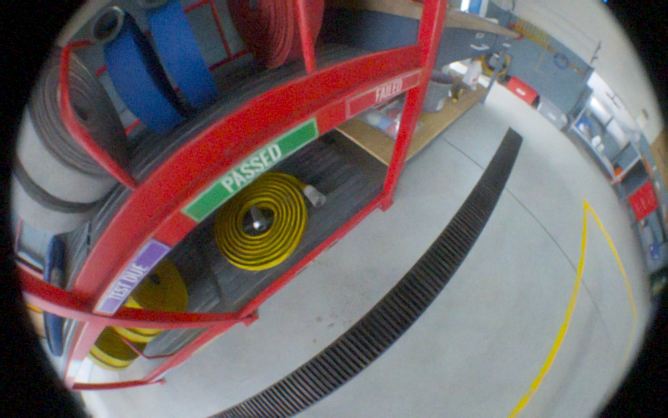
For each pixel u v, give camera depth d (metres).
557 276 0.720
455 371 0.594
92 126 0.145
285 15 0.221
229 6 0.299
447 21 0.277
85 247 0.174
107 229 0.127
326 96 0.279
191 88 0.232
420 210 1.007
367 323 0.754
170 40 0.141
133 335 0.340
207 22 0.359
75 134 0.054
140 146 0.305
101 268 0.129
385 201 0.968
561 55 1.012
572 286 0.653
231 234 0.785
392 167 0.741
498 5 1.231
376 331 0.734
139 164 0.270
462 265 0.848
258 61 0.446
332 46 0.466
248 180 0.262
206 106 0.337
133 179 0.152
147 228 0.183
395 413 0.519
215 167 0.224
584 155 1.298
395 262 0.881
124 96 0.135
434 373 0.606
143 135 0.329
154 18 0.099
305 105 0.265
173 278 0.655
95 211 0.200
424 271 0.870
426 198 1.041
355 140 1.000
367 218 0.997
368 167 1.156
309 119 0.265
